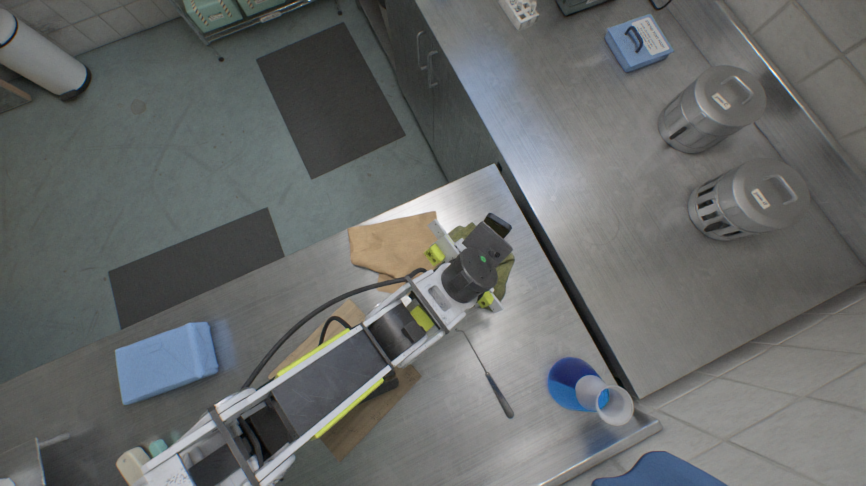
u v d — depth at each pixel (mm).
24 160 1777
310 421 288
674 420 577
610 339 679
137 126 1812
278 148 1772
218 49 1912
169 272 1631
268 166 1750
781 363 592
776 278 701
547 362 671
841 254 710
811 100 684
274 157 1761
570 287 732
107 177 1749
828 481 360
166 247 1663
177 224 1688
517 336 683
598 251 718
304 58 1885
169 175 1747
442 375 668
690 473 329
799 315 723
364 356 344
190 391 668
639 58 789
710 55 804
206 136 1793
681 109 700
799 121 700
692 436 519
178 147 1781
